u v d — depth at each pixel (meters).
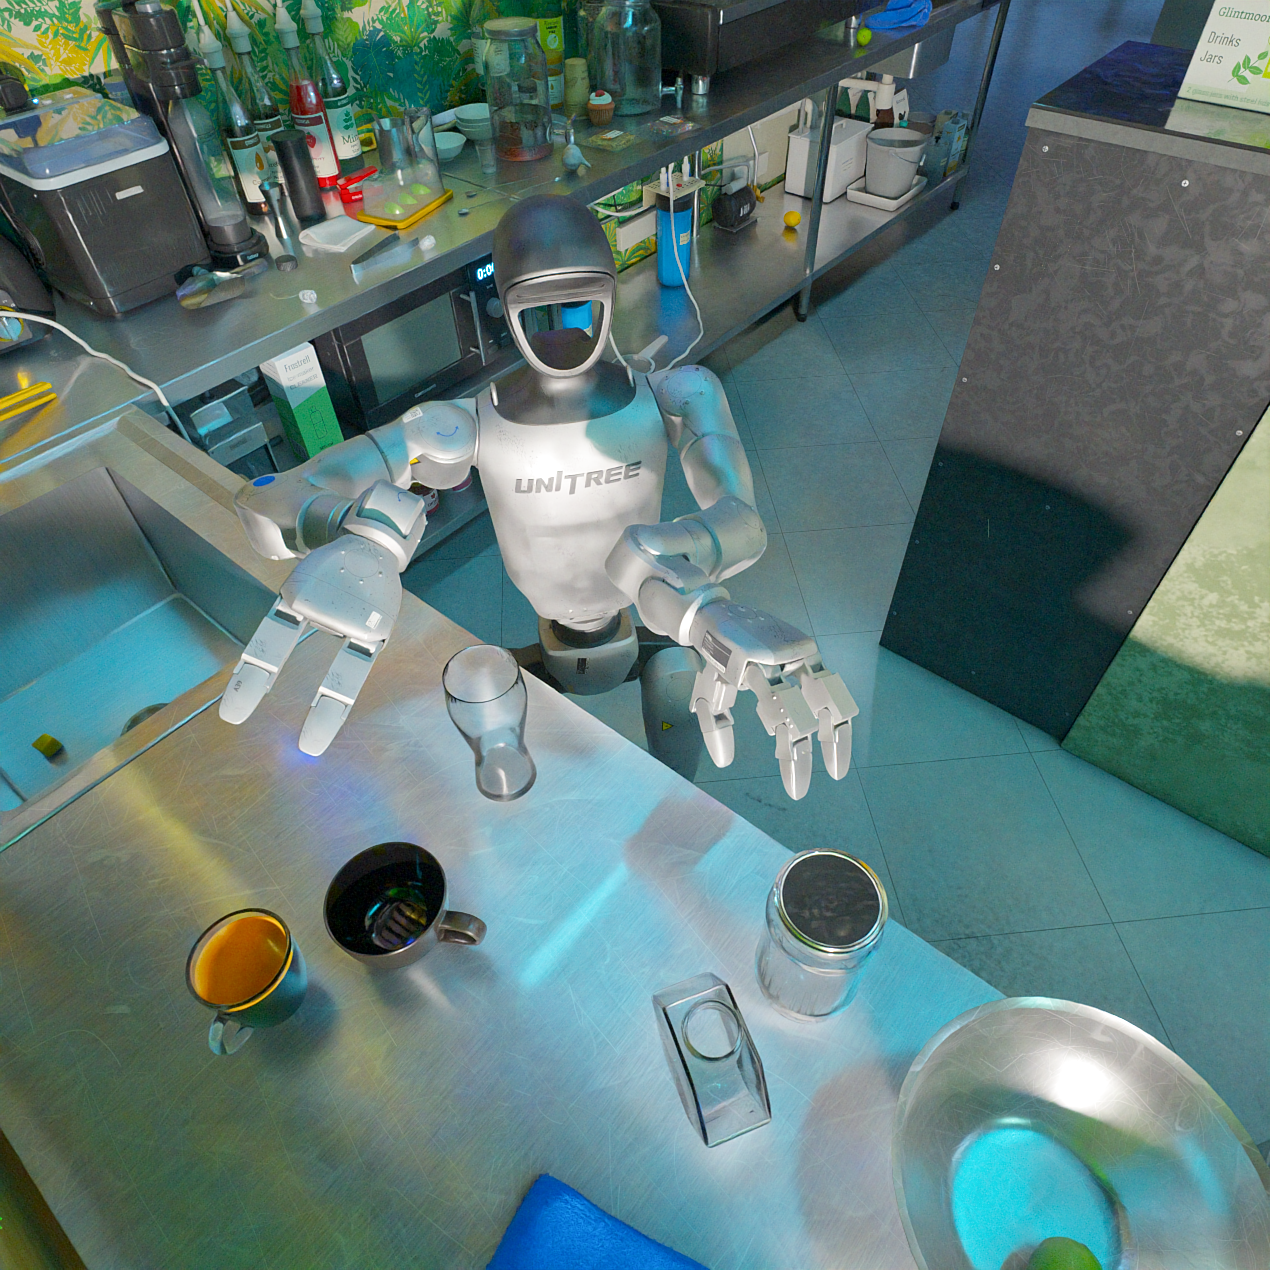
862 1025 0.735
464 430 0.880
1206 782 1.727
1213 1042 1.507
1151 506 1.487
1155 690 1.677
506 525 0.947
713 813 0.876
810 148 3.415
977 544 1.771
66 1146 0.686
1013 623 1.831
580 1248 0.616
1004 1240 0.631
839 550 2.383
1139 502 1.497
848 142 3.405
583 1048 0.727
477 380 2.070
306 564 0.647
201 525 1.215
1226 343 1.270
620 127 2.260
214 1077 0.718
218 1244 0.640
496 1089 0.707
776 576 2.319
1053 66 5.309
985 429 1.606
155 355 1.518
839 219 3.407
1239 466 1.339
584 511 0.930
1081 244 1.317
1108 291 1.331
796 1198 0.652
